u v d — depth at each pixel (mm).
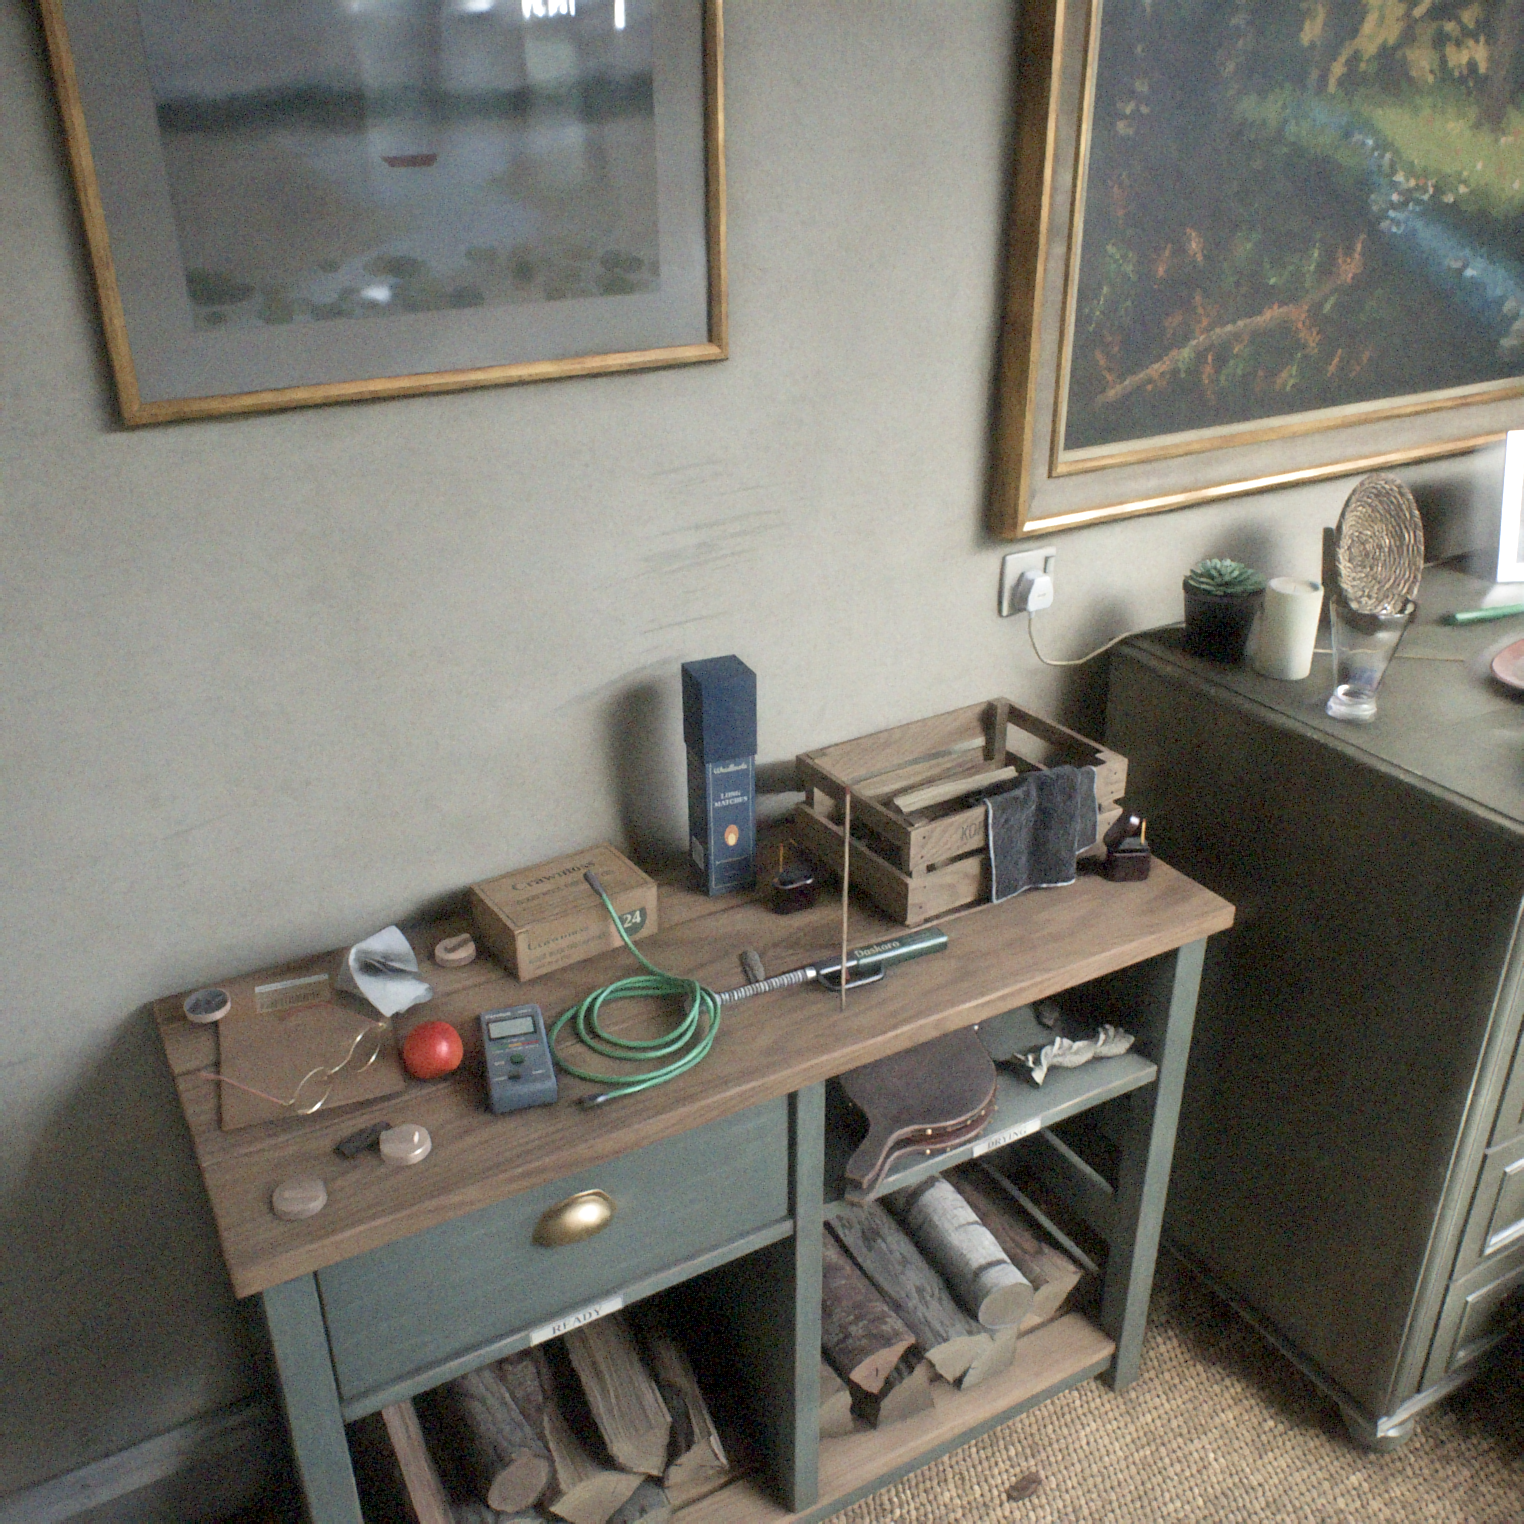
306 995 1496
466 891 1663
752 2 1423
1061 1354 1934
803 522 1695
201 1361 1737
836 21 1474
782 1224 1507
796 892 1631
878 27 1499
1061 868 1651
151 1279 1656
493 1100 1320
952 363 1712
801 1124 1454
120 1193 1593
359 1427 1649
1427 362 2107
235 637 1415
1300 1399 1977
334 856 1561
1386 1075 1695
